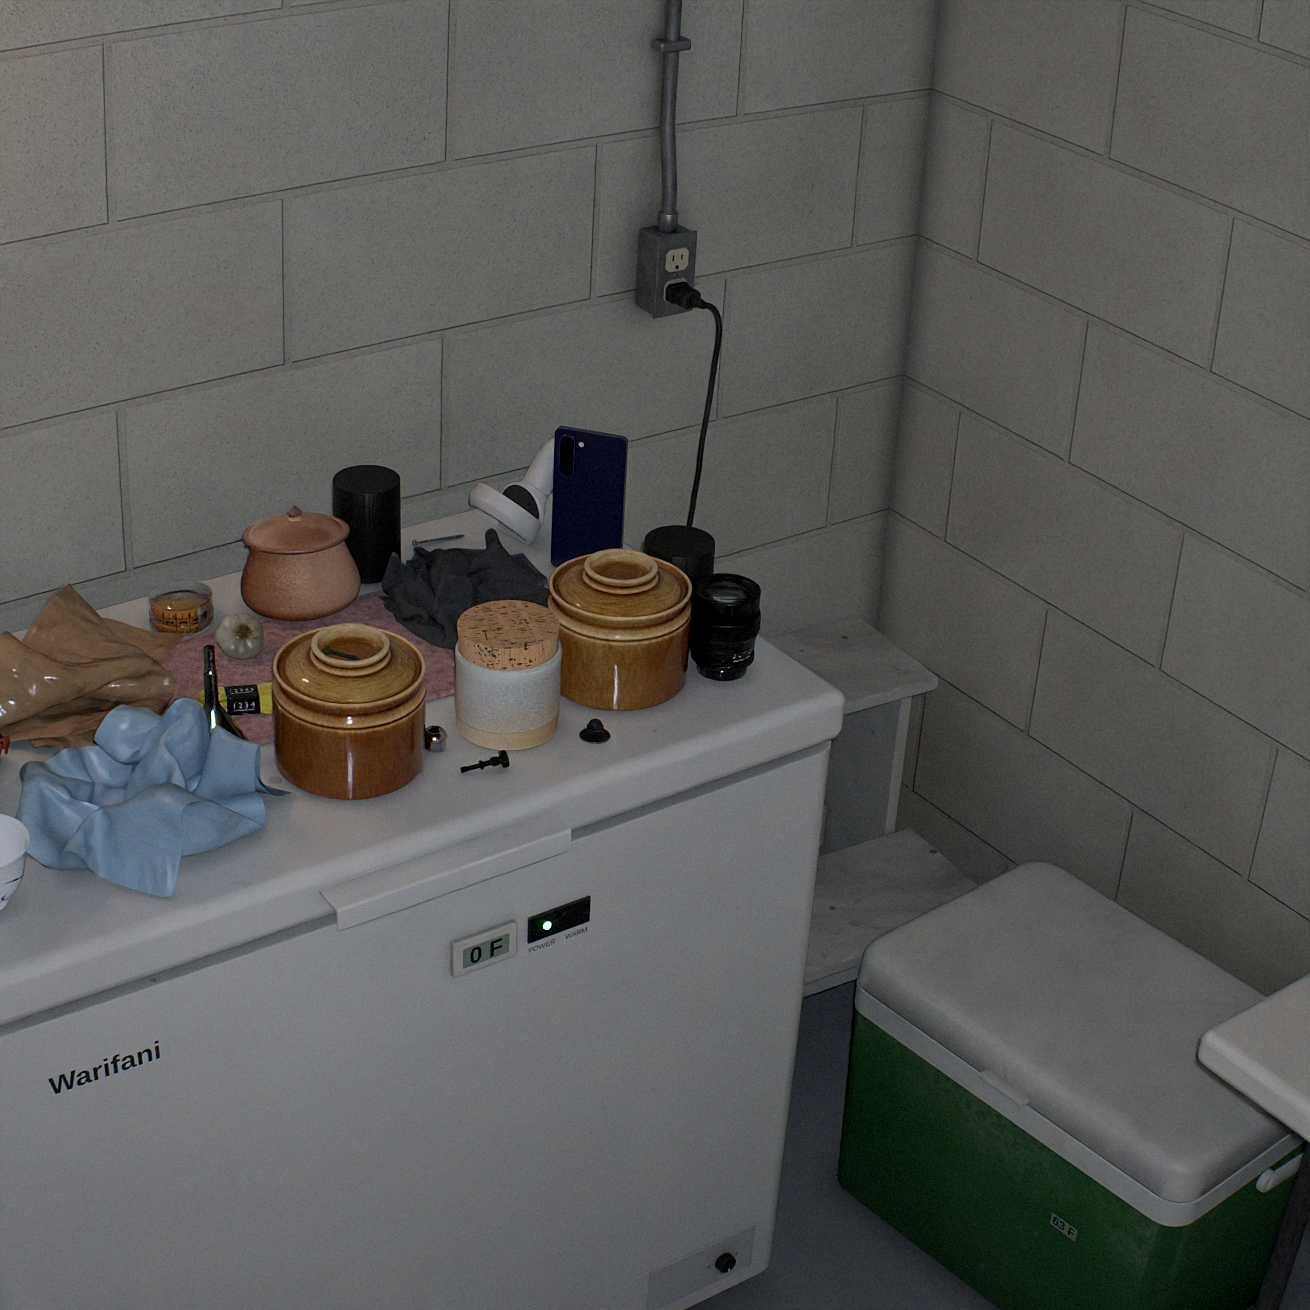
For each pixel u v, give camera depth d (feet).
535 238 8.511
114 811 6.146
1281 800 8.751
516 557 8.048
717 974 7.605
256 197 7.716
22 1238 6.257
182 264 7.656
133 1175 6.414
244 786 6.436
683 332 9.154
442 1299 7.509
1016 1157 8.279
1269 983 9.039
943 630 10.246
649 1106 7.704
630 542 9.480
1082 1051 8.175
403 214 8.111
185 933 6.130
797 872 7.621
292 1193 6.845
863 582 10.457
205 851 6.332
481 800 6.693
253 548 7.426
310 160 7.779
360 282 8.130
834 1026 10.209
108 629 7.269
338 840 6.470
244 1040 6.450
